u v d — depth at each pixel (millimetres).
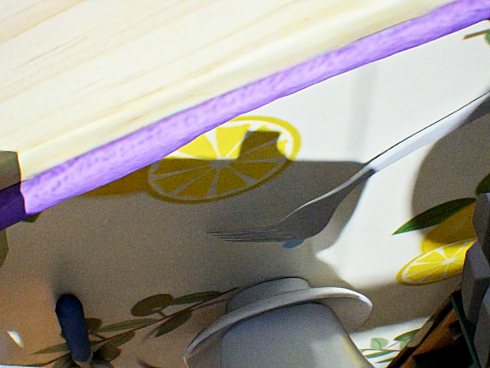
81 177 166
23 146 160
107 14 165
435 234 516
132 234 414
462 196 479
